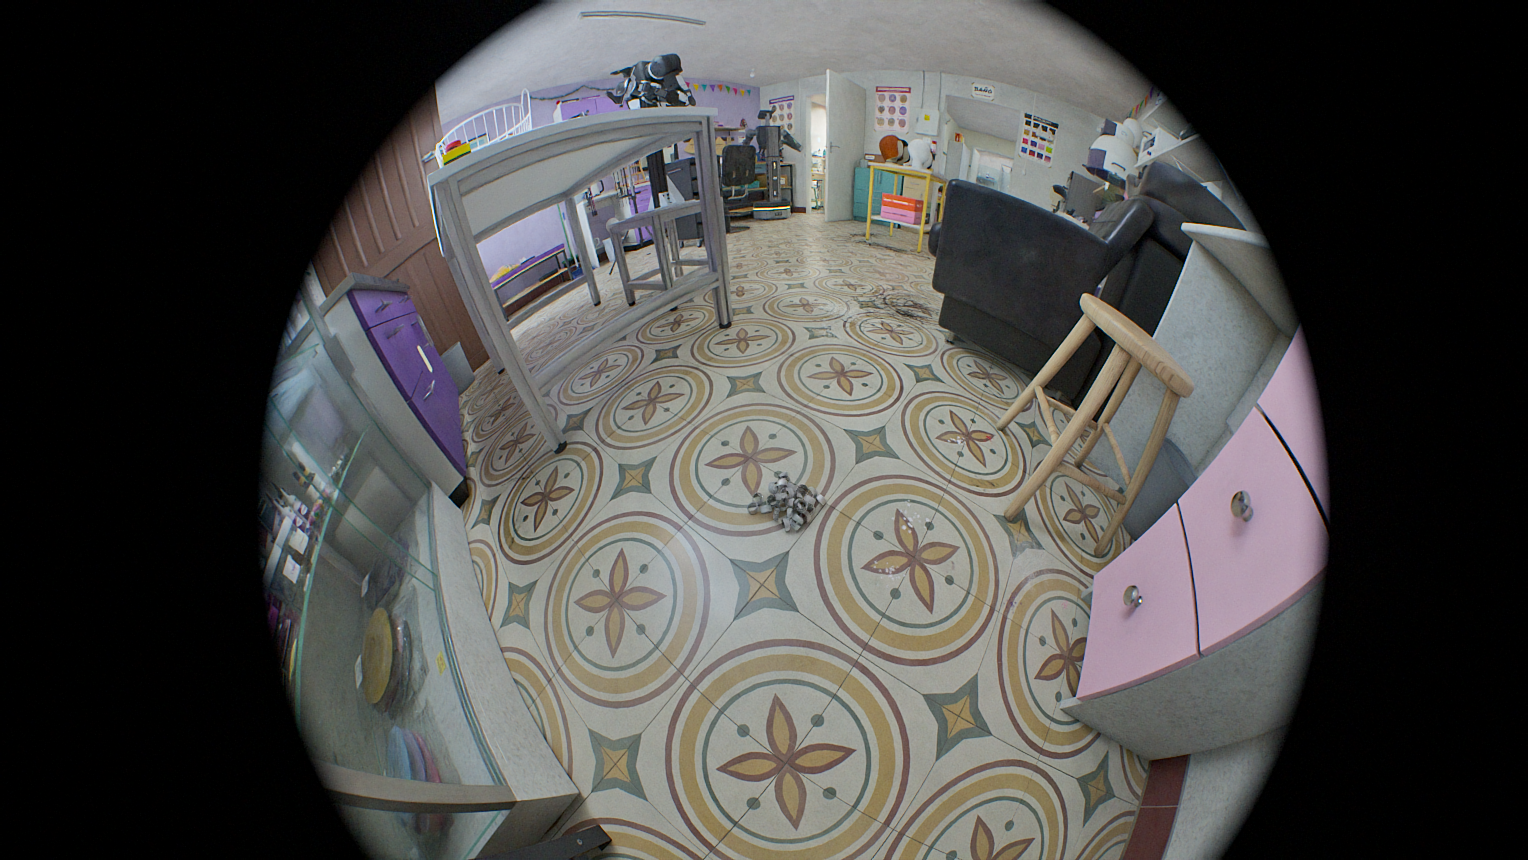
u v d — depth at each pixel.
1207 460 0.350
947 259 0.741
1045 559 0.542
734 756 0.384
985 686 0.421
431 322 0.843
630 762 0.363
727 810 0.334
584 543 0.584
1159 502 0.437
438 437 0.500
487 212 0.463
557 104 0.888
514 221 0.758
